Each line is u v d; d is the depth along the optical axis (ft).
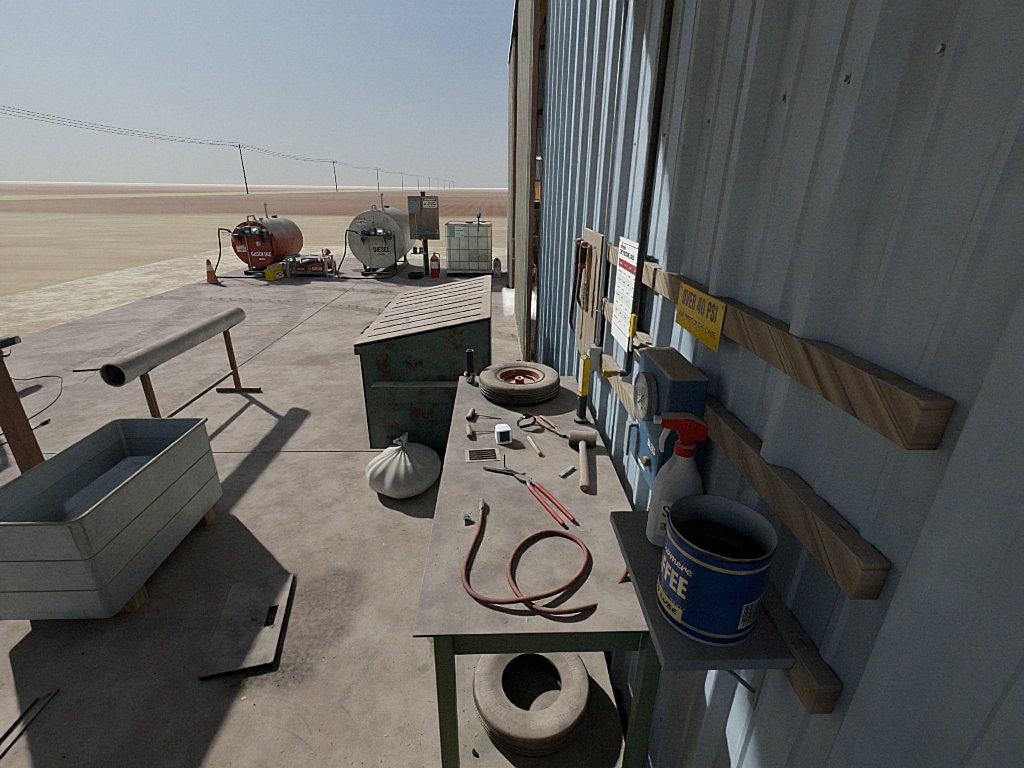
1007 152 1.495
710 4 3.468
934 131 1.751
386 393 10.338
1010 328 1.404
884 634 1.861
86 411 13.571
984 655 1.587
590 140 7.484
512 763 4.753
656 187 4.766
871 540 2.044
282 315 23.826
